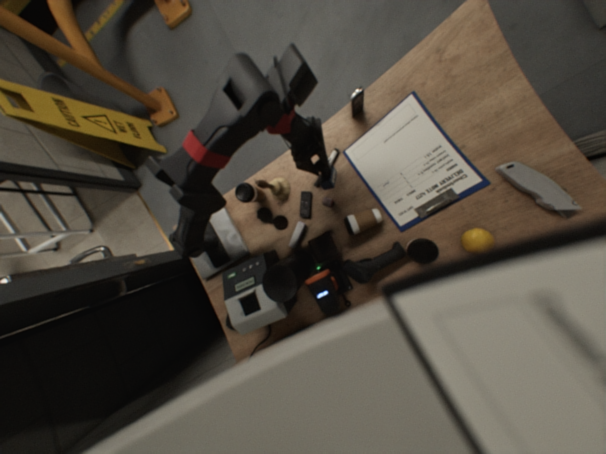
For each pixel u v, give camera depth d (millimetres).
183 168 366
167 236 1973
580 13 1212
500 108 536
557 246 102
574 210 512
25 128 1615
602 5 1169
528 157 530
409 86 577
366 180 612
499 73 535
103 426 1138
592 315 101
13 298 536
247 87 318
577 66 1216
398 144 585
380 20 1401
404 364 124
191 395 182
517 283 105
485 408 112
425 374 122
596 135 1084
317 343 138
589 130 1215
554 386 106
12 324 877
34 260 2316
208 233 738
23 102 1487
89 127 1578
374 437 132
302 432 144
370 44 1420
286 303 625
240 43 1647
